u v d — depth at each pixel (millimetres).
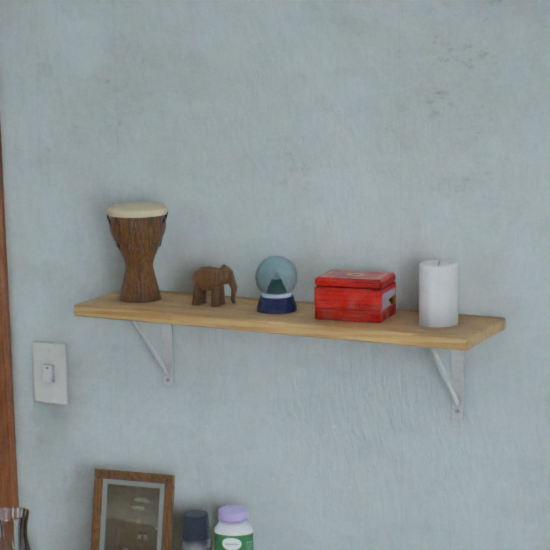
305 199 2689
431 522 2680
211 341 2819
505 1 2474
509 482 2603
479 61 2509
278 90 2678
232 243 2767
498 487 2614
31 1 2875
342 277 2548
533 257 2522
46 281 2962
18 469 3065
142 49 2786
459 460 2638
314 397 2743
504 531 2622
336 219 2668
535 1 2453
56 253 2941
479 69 2512
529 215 2513
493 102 2510
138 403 2912
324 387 2731
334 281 2544
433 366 2631
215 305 2683
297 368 2749
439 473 2658
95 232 2894
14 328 3013
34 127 2917
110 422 2948
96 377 2945
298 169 2685
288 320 2565
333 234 2675
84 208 2896
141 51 2787
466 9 2505
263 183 2720
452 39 2524
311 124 2661
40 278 2967
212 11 2711
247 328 2582
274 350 2764
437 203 2581
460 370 2604
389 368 2669
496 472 2611
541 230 2508
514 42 2479
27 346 3006
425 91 2559
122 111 2825
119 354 2914
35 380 2999
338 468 2744
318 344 2723
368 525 2736
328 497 2763
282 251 2725
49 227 2938
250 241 2750
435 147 2567
